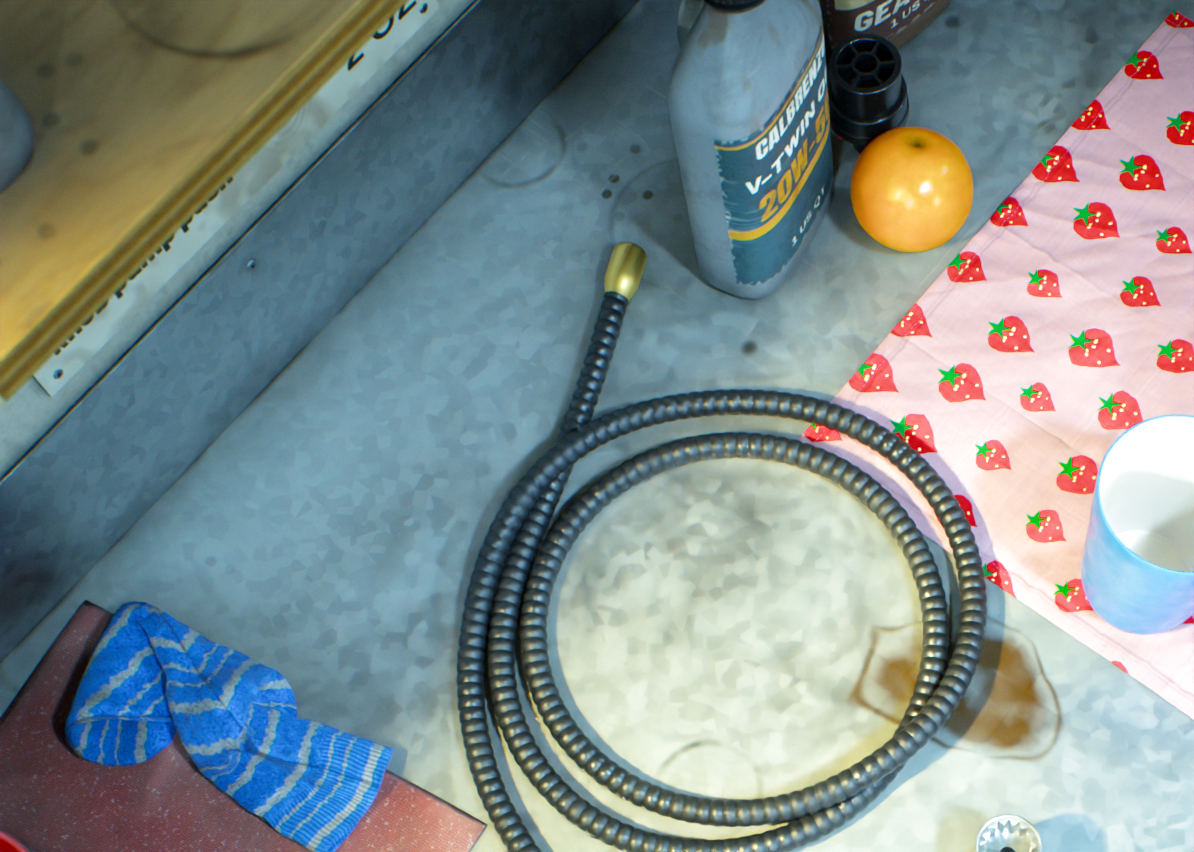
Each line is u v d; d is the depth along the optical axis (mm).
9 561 1068
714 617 1118
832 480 1132
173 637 1083
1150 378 1158
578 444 1119
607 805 1086
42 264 687
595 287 1181
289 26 715
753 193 1075
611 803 1087
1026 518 1133
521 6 1144
